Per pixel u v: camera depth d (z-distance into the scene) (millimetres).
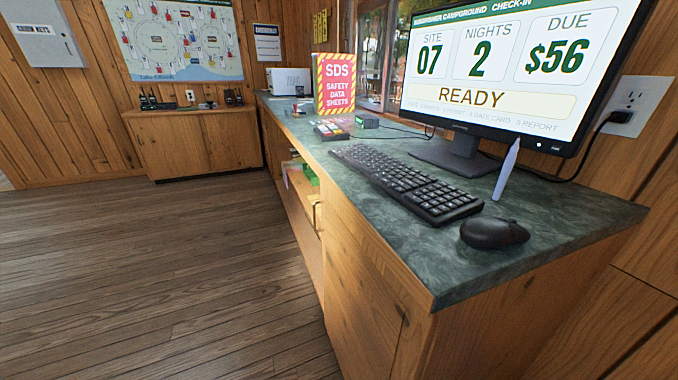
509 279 348
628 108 472
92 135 2439
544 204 476
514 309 423
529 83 488
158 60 2364
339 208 594
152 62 2353
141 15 2181
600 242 440
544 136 487
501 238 332
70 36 2029
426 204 432
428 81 694
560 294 500
